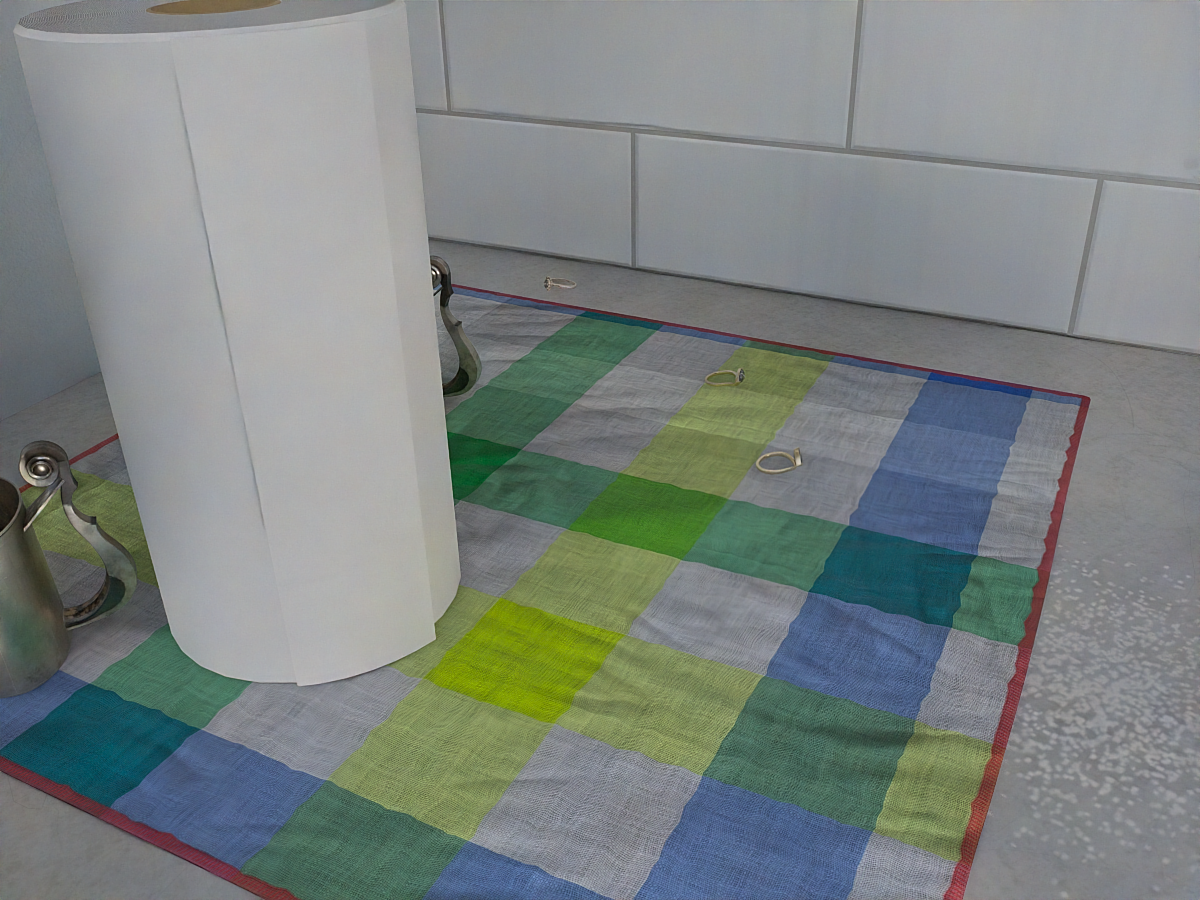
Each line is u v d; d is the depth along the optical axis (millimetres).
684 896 326
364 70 325
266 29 306
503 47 770
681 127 738
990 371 641
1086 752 375
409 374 386
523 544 491
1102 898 323
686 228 769
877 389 621
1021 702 397
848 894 325
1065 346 670
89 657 428
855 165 696
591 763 374
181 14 332
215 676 416
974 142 658
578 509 515
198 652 414
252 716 397
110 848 346
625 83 742
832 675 410
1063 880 329
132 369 355
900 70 658
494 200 831
